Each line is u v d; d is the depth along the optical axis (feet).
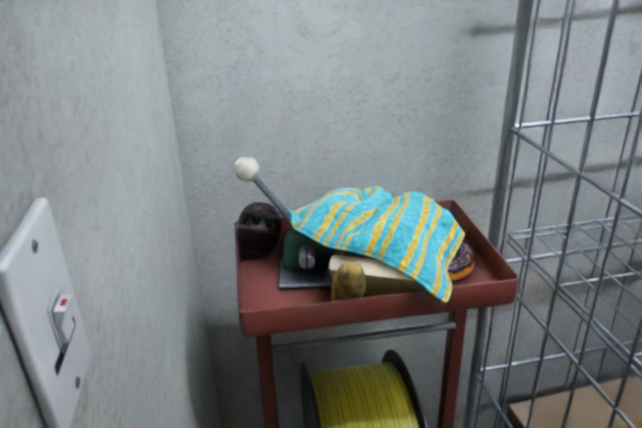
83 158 1.367
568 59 3.559
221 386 4.346
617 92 3.726
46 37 1.183
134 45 2.231
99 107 1.573
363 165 3.667
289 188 3.655
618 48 3.580
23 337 0.875
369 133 3.569
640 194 4.152
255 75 3.280
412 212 2.768
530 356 4.759
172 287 2.603
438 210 2.879
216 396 4.293
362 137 3.574
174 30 3.093
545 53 3.514
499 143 3.758
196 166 3.480
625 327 4.787
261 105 3.369
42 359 0.924
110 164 1.636
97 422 1.271
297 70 3.307
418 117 3.574
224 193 3.596
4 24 0.970
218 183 3.557
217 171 3.518
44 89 1.139
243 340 4.173
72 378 1.058
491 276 2.880
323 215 2.786
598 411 4.066
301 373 3.991
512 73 3.204
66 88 1.286
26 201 0.990
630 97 3.760
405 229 2.572
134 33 2.258
